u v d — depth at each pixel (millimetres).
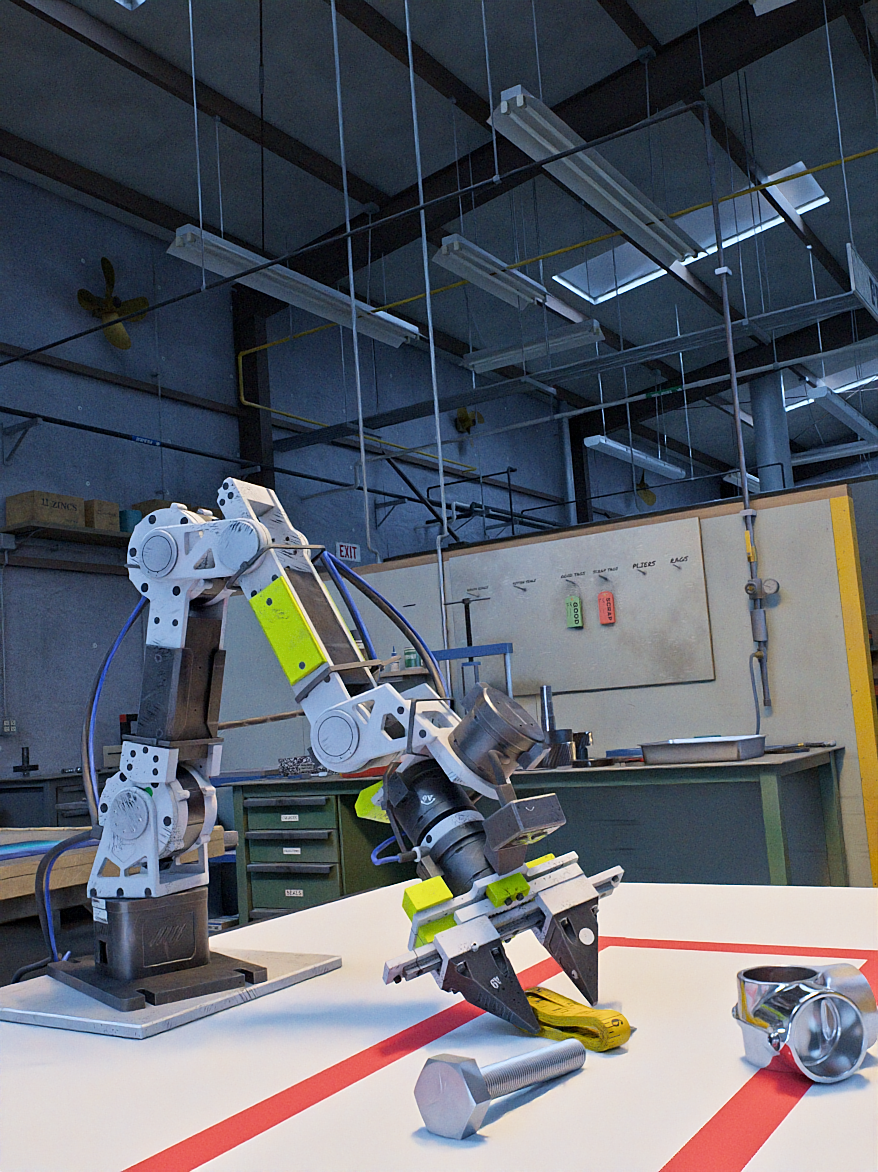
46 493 7055
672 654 4128
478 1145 575
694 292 11184
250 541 928
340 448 10262
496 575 4559
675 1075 661
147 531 986
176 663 959
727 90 8145
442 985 781
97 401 7907
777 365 7464
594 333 8882
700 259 10831
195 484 8625
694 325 12457
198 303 8894
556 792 4380
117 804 966
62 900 2458
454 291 10489
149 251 8518
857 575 3817
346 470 10305
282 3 6445
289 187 8286
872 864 3726
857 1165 518
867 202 10326
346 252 8670
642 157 8818
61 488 7552
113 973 948
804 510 3911
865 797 3749
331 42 6843
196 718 992
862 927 1030
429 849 842
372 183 8445
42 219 7683
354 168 8206
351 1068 719
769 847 3202
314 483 9877
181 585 967
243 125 7243
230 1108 660
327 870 4041
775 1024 634
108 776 6701
